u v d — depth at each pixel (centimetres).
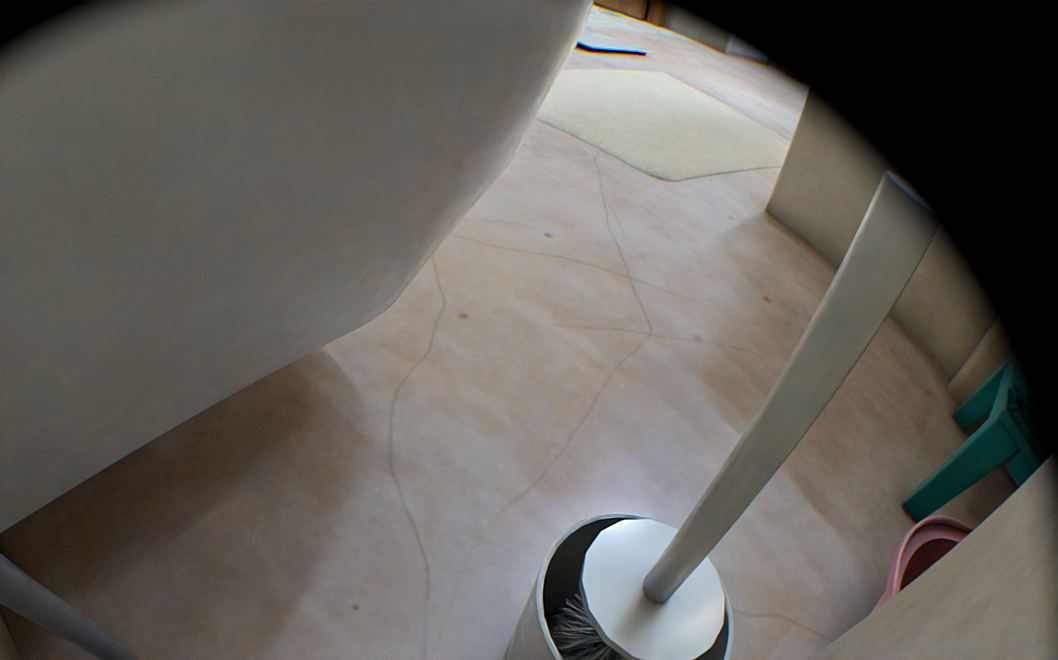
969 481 38.8
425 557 45.8
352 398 51.2
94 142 14.9
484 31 17.5
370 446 49.3
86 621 23.2
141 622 44.3
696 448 49.7
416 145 24.2
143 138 16.0
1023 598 9.1
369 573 45.4
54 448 31.2
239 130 18.1
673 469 48.8
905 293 56.1
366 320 40.5
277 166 21.3
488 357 53.0
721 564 45.7
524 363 52.8
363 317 39.7
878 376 55.7
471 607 44.5
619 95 84.6
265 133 19.0
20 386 24.6
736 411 51.6
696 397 52.0
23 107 11.8
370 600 44.7
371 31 15.6
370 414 50.5
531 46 19.7
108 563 46.0
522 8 16.7
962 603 13.3
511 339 53.9
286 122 18.9
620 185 67.4
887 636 19.0
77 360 25.6
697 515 22.5
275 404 51.1
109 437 34.0
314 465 48.7
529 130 73.7
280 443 49.6
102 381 28.4
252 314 31.2
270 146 19.9
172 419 37.0
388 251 32.8
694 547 23.7
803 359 14.0
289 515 47.2
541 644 31.0
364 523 46.8
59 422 29.3
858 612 44.3
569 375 52.3
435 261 58.3
